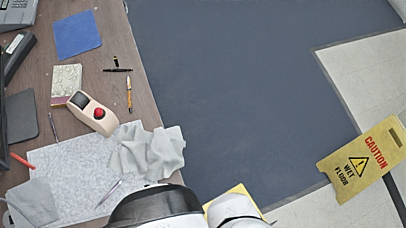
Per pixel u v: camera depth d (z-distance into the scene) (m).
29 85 1.113
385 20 2.454
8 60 1.082
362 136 1.482
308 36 2.263
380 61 2.227
